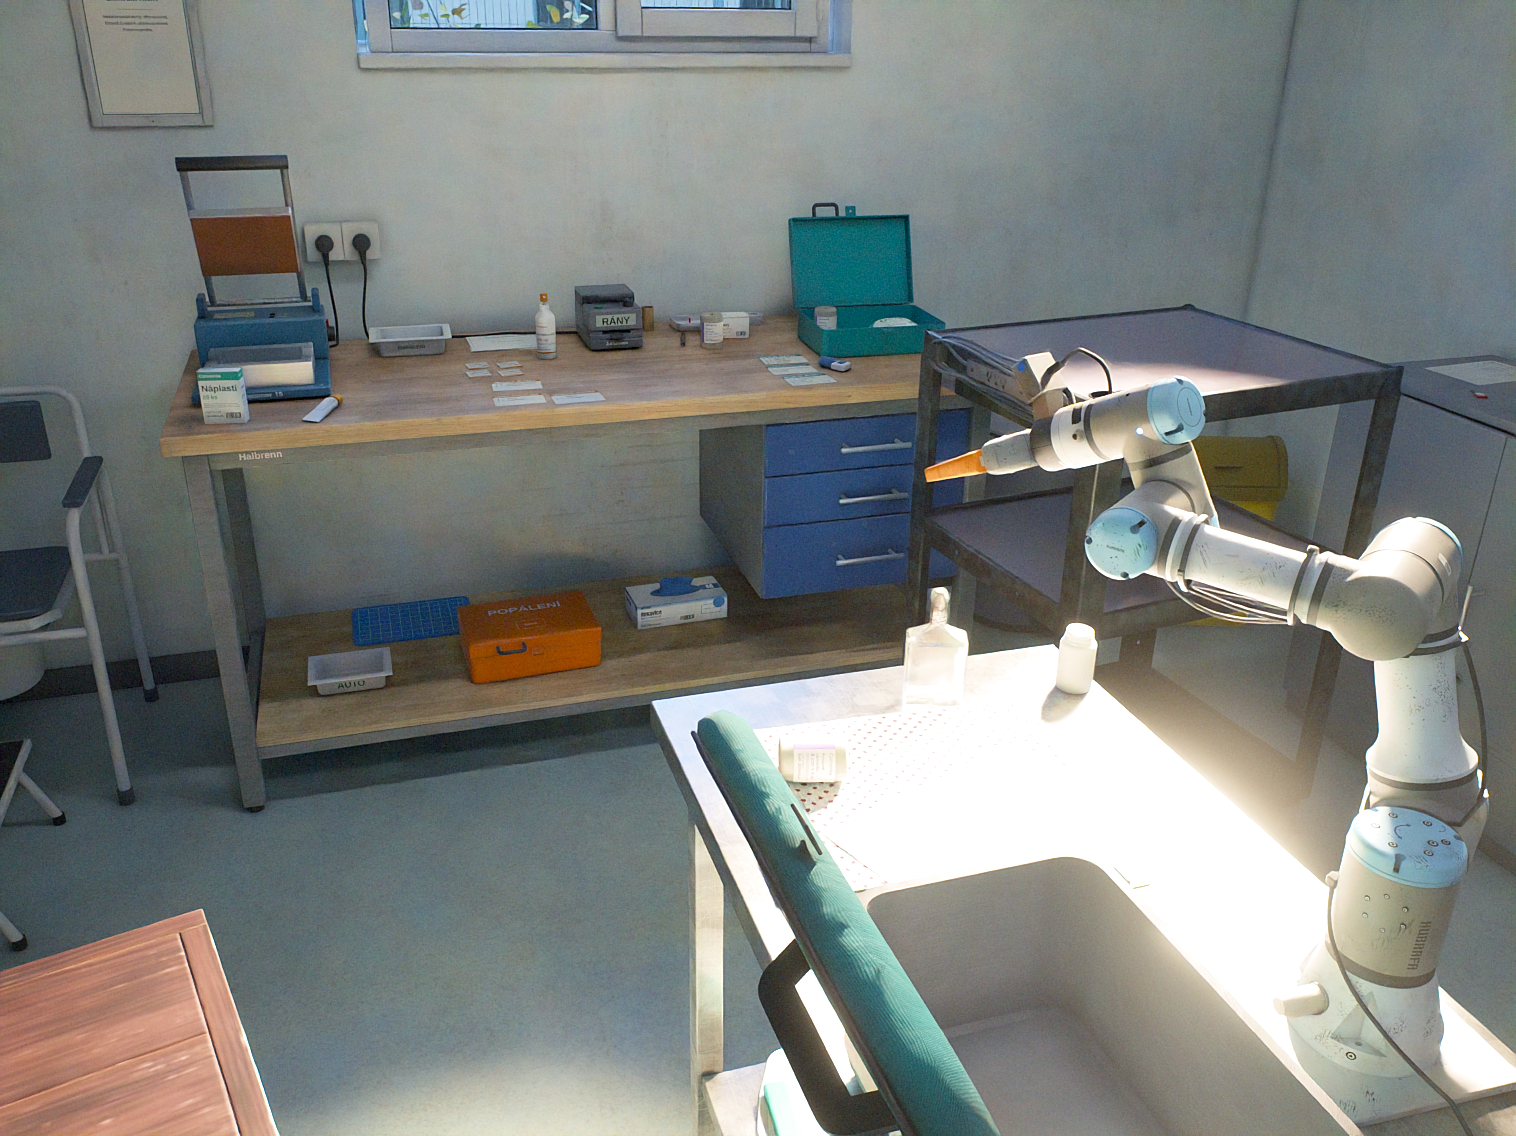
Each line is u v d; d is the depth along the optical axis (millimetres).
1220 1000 950
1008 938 1123
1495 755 2639
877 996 656
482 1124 2043
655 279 3308
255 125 2899
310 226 2969
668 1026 2242
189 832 2747
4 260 2856
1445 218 3141
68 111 2781
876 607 3395
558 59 3014
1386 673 1132
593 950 2420
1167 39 3466
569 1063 2162
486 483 3388
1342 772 3011
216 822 2781
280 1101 2081
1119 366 2303
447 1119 2051
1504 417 2566
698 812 1477
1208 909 1312
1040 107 3435
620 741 3102
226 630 2632
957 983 1125
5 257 2854
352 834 2747
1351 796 2919
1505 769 2619
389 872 2629
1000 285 3606
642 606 3237
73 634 2681
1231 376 2249
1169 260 3735
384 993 2309
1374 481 2370
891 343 3030
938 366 2461
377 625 3259
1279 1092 897
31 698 3249
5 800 2458
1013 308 3646
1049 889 1115
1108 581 2371
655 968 2376
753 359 2997
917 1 3228
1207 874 1362
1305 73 3538
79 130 2801
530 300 3234
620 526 3550
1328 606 1047
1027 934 1129
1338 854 2719
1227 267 3803
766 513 2907
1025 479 3479
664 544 3612
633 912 2522
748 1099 1836
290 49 2860
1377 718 2947
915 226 3462
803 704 1687
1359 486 2429
